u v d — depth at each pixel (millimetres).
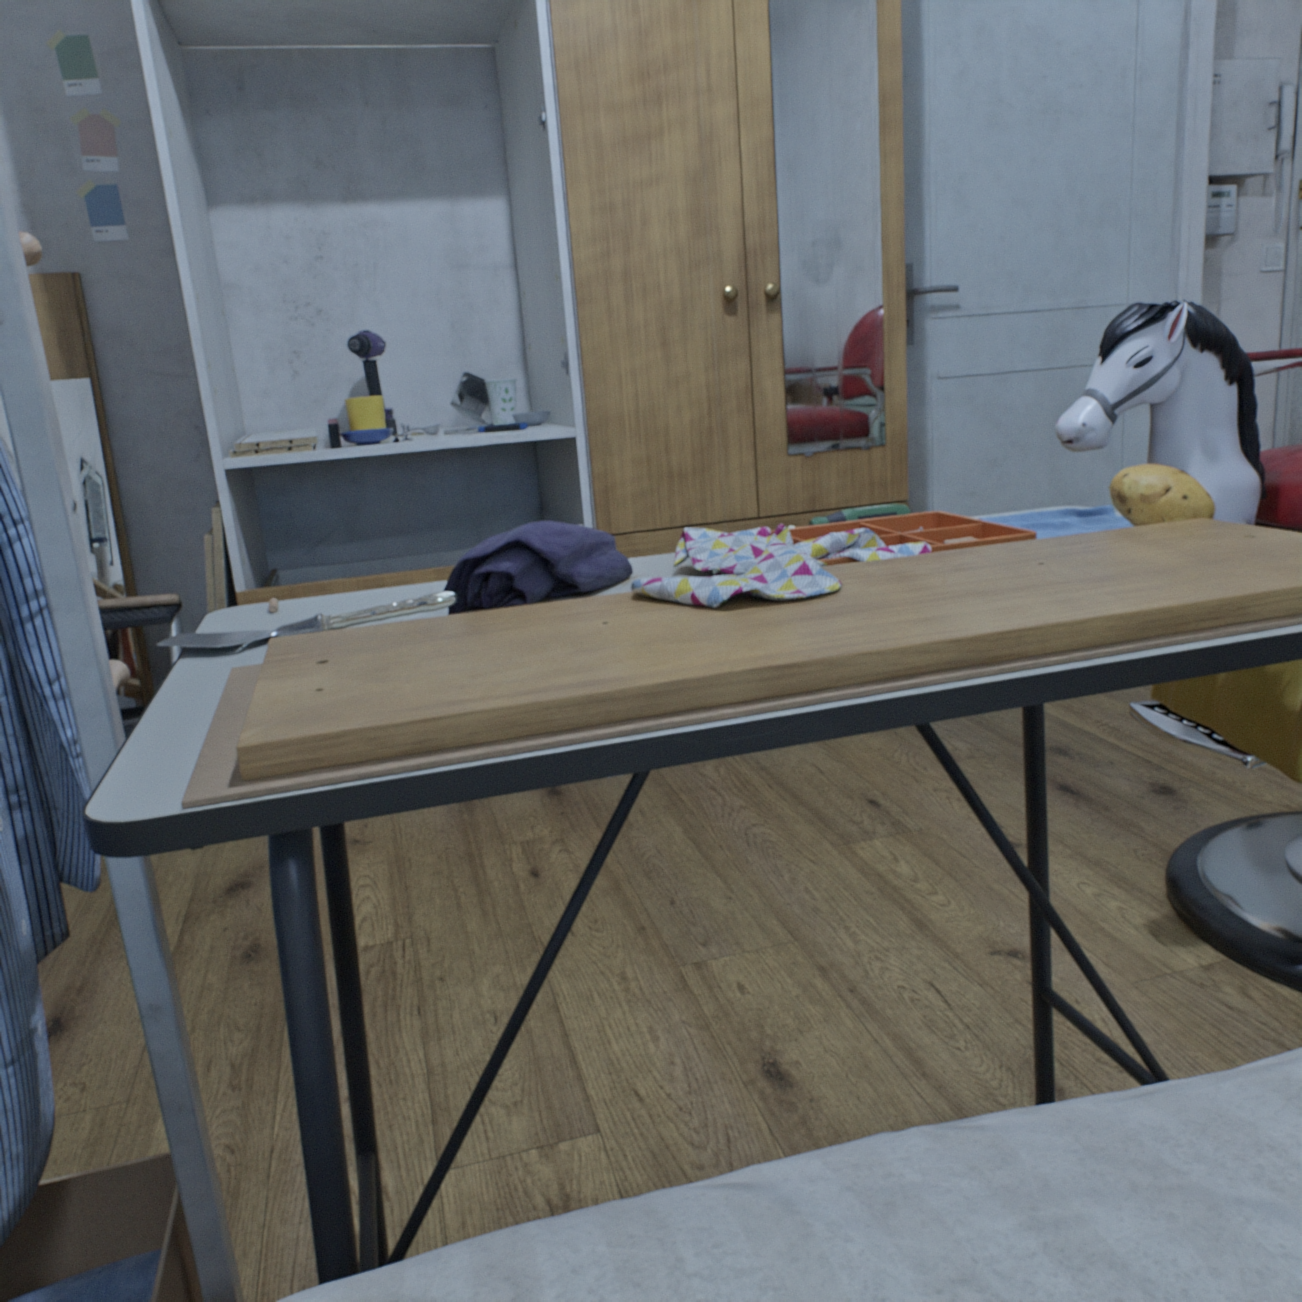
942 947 1707
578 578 870
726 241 2287
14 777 928
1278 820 1916
